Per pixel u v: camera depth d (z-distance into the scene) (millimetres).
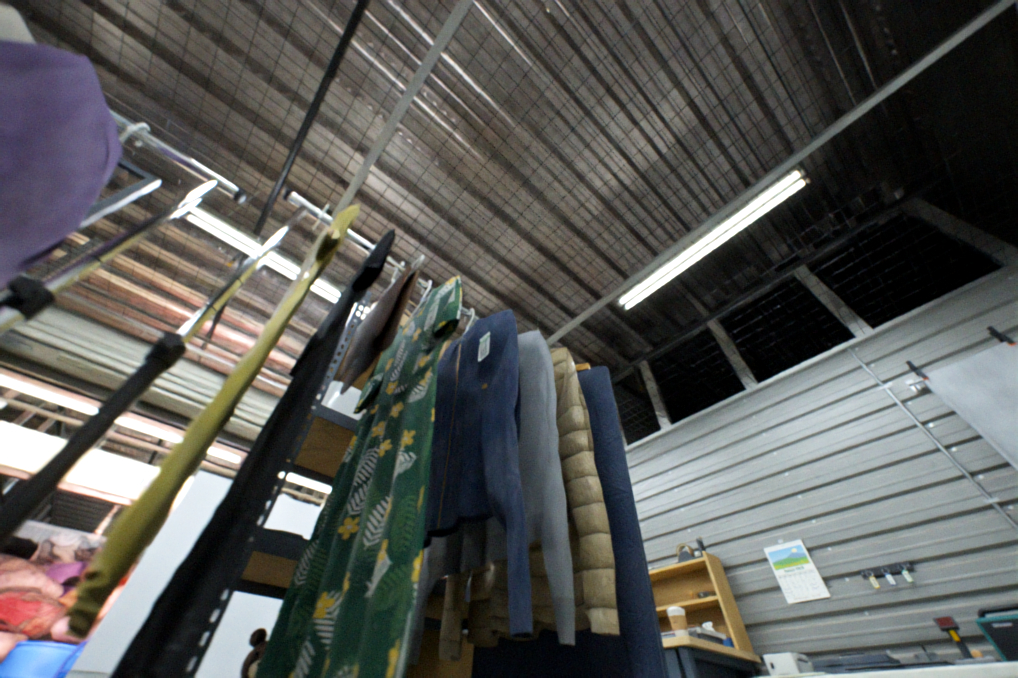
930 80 2223
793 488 2412
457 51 2289
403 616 477
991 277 2194
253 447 803
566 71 2382
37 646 3279
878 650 1847
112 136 799
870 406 2324
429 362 866
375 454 865
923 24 1996
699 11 2177
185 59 2381
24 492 470
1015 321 2035
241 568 843
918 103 2395
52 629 3855
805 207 2935
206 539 604
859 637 1901
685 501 2884
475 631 952
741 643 2109
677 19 2202
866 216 2979
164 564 1932
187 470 519
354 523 749
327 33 2279
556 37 2270
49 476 491
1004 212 2477
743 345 3887
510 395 863
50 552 4569
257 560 1028
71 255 2968
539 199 2882
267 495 456
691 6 2163
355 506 778
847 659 1720
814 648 1997
